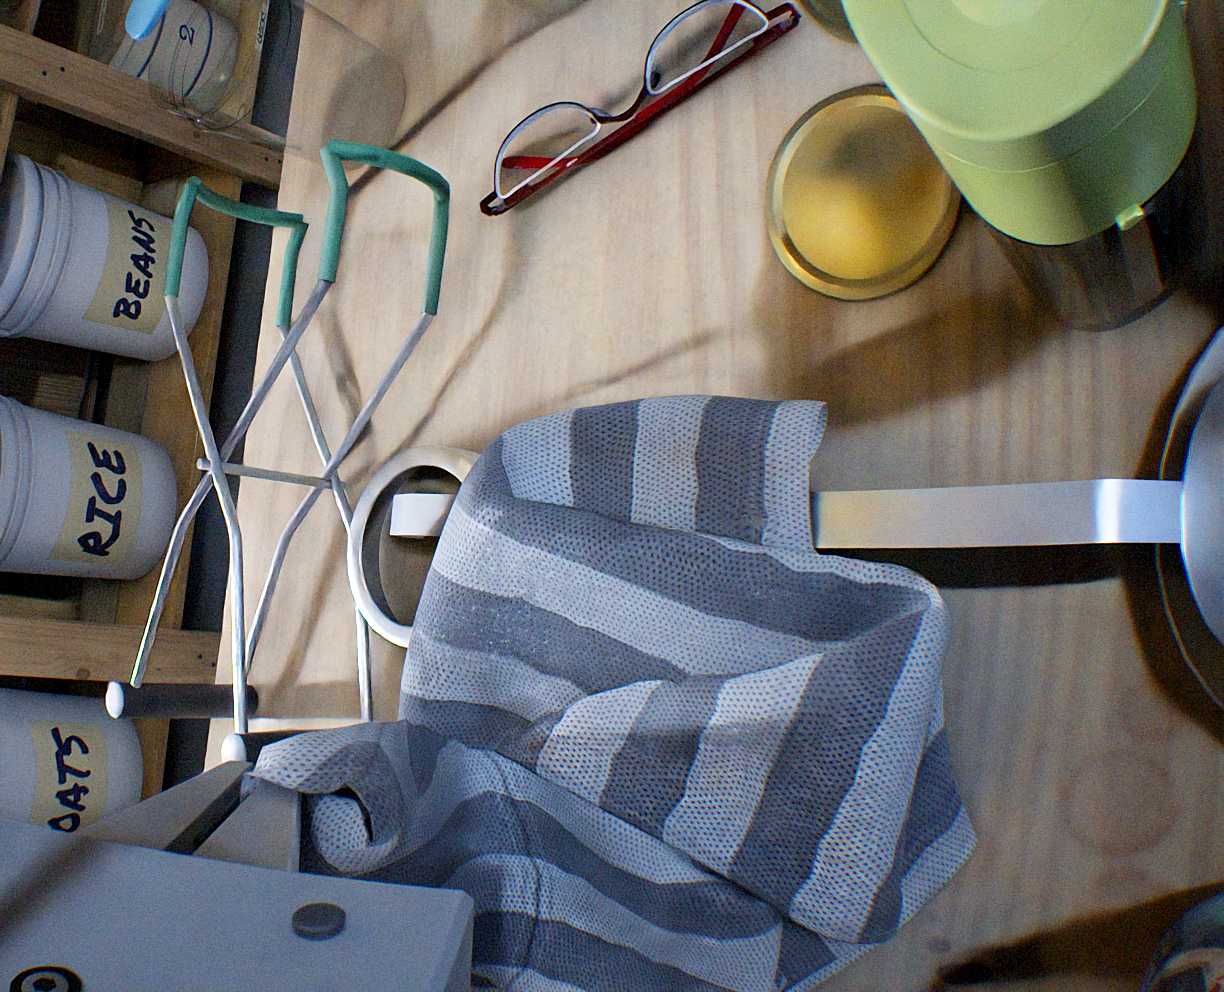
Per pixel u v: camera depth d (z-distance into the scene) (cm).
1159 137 14.1
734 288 31.8
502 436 31.7
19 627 153.6
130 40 182.1
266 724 44.1
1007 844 21.0
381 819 18.3
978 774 22.3
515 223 39.4
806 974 23.9
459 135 42.6
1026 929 19.7
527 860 31.1
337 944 11.2
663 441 28.7
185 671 172.4
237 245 207.0
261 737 35.3
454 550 30.7
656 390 33.3
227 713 43.8
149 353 190.4
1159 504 17.7
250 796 19.7
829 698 22.6
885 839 21.5
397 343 42.9
